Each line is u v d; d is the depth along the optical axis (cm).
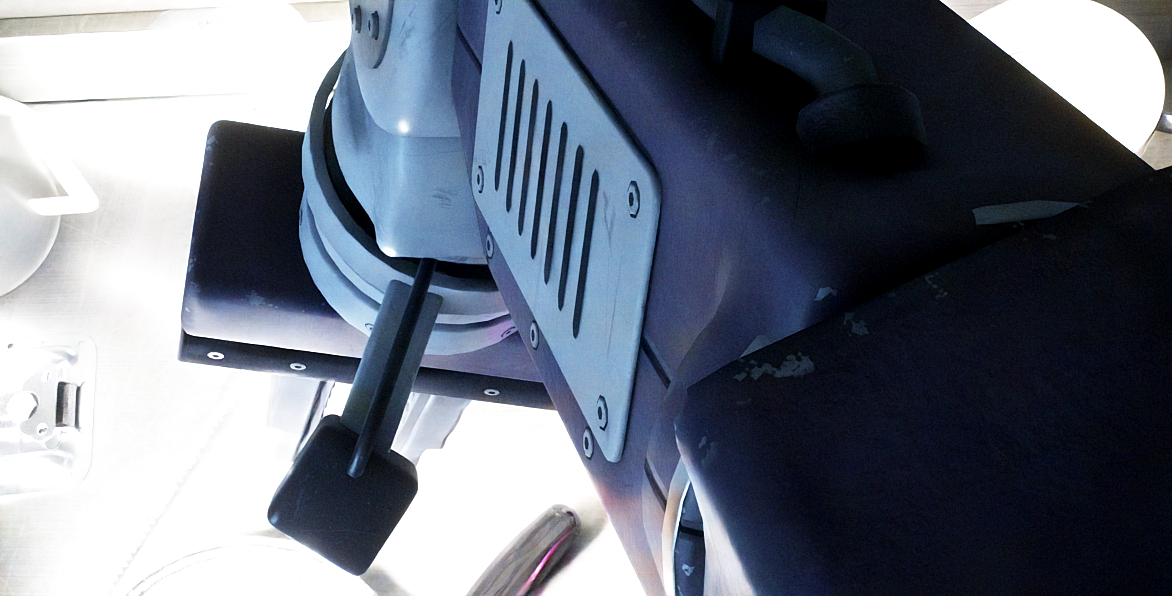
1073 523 13.4
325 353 42.6
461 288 36.1
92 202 117.5
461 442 106.3
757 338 16.0
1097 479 13.6
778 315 15.8
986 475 13.8
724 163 17.2
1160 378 13.9
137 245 115.5
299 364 43.2
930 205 16.0
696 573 16.7
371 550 34.5
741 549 14.1
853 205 16.1
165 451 108.6
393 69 28.9
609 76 20.4
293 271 40.2
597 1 21.0
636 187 19.3
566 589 101.4
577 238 21.5
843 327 14.8
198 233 40.0
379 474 34.5
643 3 20.6
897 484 13.9
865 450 14.0
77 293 114.5
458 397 45.0
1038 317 14.3
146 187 117.4
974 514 13.6
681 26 20.0
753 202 16.5
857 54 17.5
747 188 16.7
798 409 14.4
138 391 110.7
